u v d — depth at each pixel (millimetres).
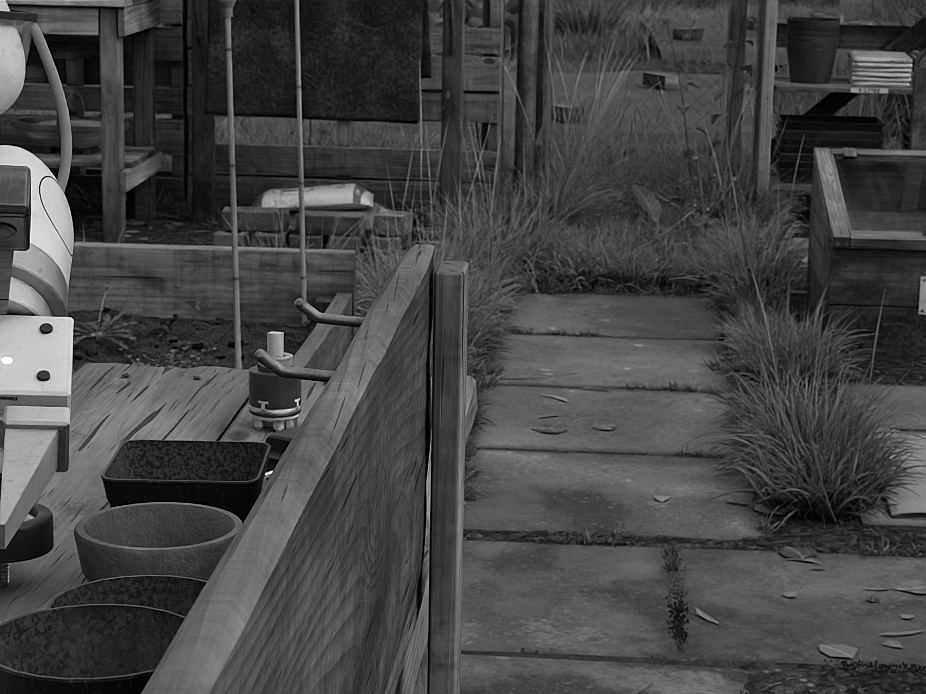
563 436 4960
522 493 4504
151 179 7818
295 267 5139
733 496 4512
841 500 4371
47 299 1088
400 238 7179
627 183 8521
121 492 1267
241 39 7365
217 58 7382
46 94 7921
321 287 5145
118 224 7362
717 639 3671
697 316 6325
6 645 926
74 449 1629
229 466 1351
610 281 6710
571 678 3483
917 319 5841
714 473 4681
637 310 6395
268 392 1680
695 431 5027
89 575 1161
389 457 1110
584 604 3833
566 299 6538
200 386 1833
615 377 5548
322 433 896
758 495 4452
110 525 1206
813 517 4364
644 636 3679
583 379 5520
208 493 1267
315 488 838
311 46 7347
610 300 6536
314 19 7329
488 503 4429
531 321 6212
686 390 5407
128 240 7418
